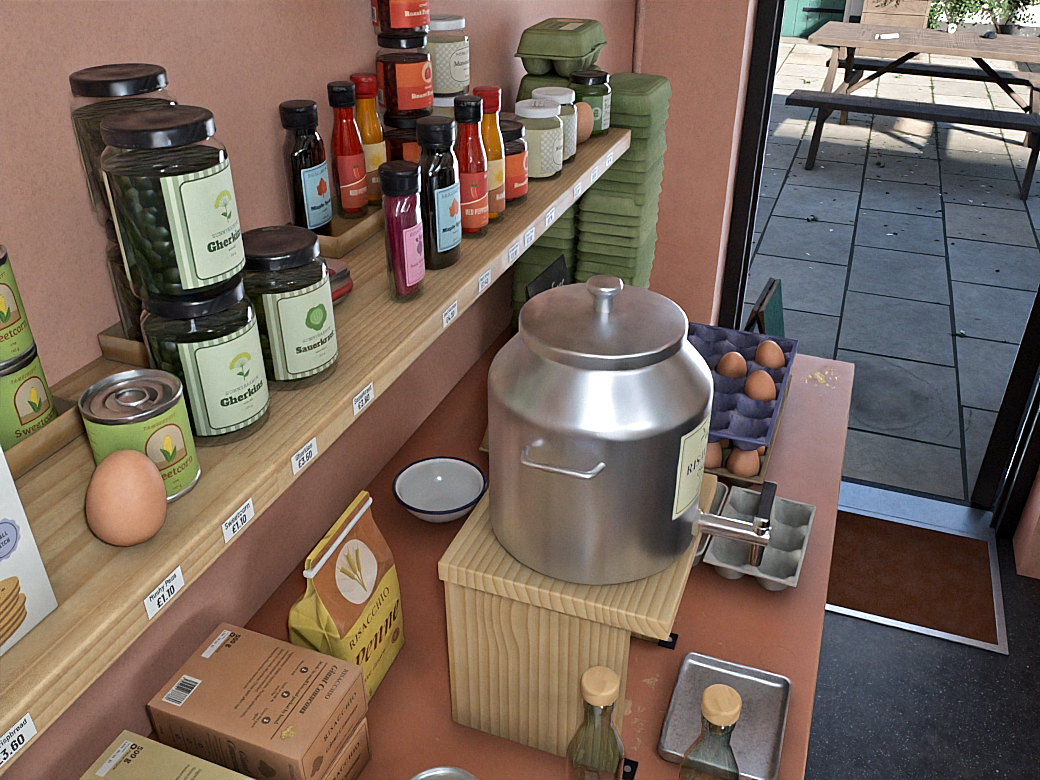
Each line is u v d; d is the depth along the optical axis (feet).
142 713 2.779
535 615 2.483
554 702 2.633
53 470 1.896
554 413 2.168
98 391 1.781
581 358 2.136
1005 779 6.197
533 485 2.285
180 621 2.877
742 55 6.747
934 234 15.313
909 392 10.743
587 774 2.697
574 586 2.392
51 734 2.426
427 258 2.847
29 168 2.037
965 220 15.922
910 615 7.543
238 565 3.131
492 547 2.528
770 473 4.027
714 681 2.987
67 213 2.162
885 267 14.058
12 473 1.849
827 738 6.501
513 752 2.764
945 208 16.473
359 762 2.669
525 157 3.291
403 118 3.313
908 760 6.336
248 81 2.703
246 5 2.630
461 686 2.754
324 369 2.274
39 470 1.896
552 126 3.554
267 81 2.789
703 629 3.208
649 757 2.748
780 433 4.308
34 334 2.136
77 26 2.086
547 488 2.262
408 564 3.506
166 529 1.729
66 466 1.909
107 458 1.625
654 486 2.246
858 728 6.575
